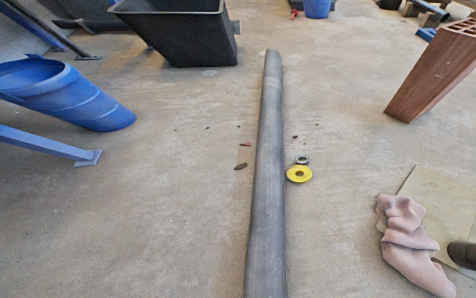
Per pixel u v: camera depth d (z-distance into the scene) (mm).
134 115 550
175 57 692
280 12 1245
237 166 462
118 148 484
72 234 354
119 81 666
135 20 549
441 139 570
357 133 567
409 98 523
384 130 582
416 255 319
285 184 445
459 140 572
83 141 492
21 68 405
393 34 1105
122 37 885
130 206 393
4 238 344
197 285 316
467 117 646
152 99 614
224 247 354
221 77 718
